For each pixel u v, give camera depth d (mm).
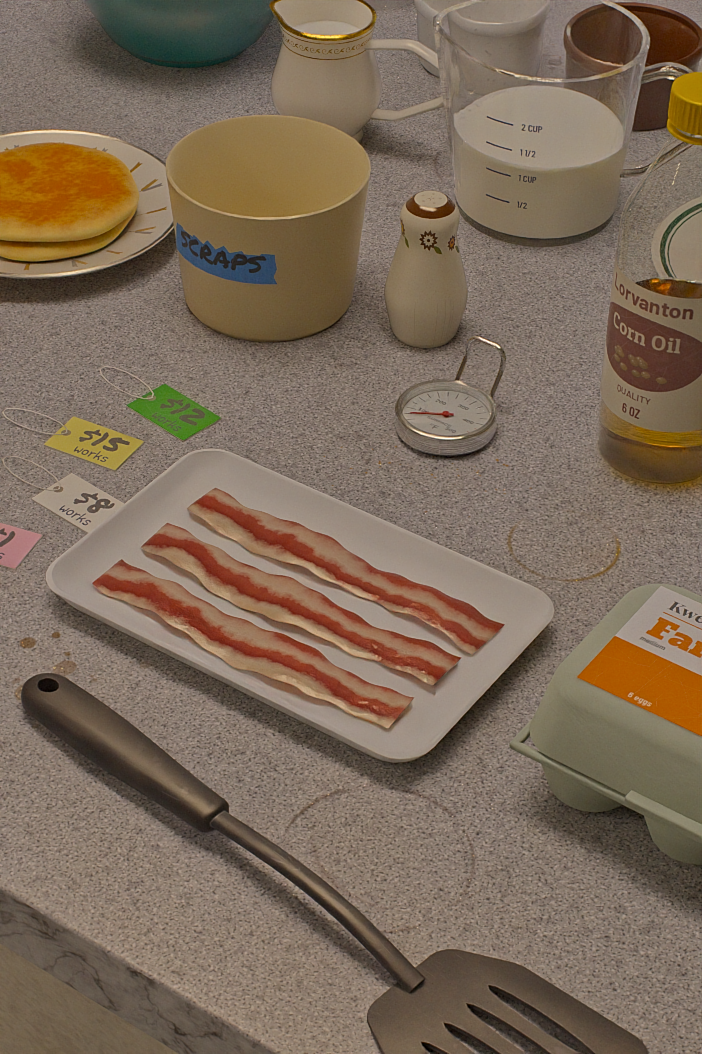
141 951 888
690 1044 858
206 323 1227
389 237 1307
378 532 1078
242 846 914
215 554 1067
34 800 951
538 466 1139
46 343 1216
